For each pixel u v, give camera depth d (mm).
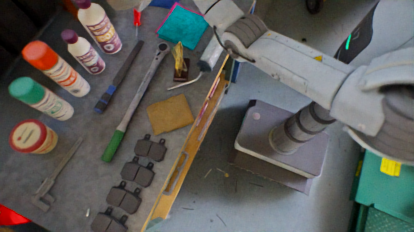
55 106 703
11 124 1722
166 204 1337
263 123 1472
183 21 912
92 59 771
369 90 387
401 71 341
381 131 389
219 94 1563
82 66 855
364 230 1394
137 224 682
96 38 783
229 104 1777
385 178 1504
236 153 1523
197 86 829
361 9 2081
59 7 1936
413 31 405
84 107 802
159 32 895
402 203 1455
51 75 664
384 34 461
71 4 1901
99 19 719
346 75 426
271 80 1845
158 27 913
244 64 1892
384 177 1506
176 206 1539
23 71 1867
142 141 746
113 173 729
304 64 469
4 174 728
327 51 1935
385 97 371
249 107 1655
